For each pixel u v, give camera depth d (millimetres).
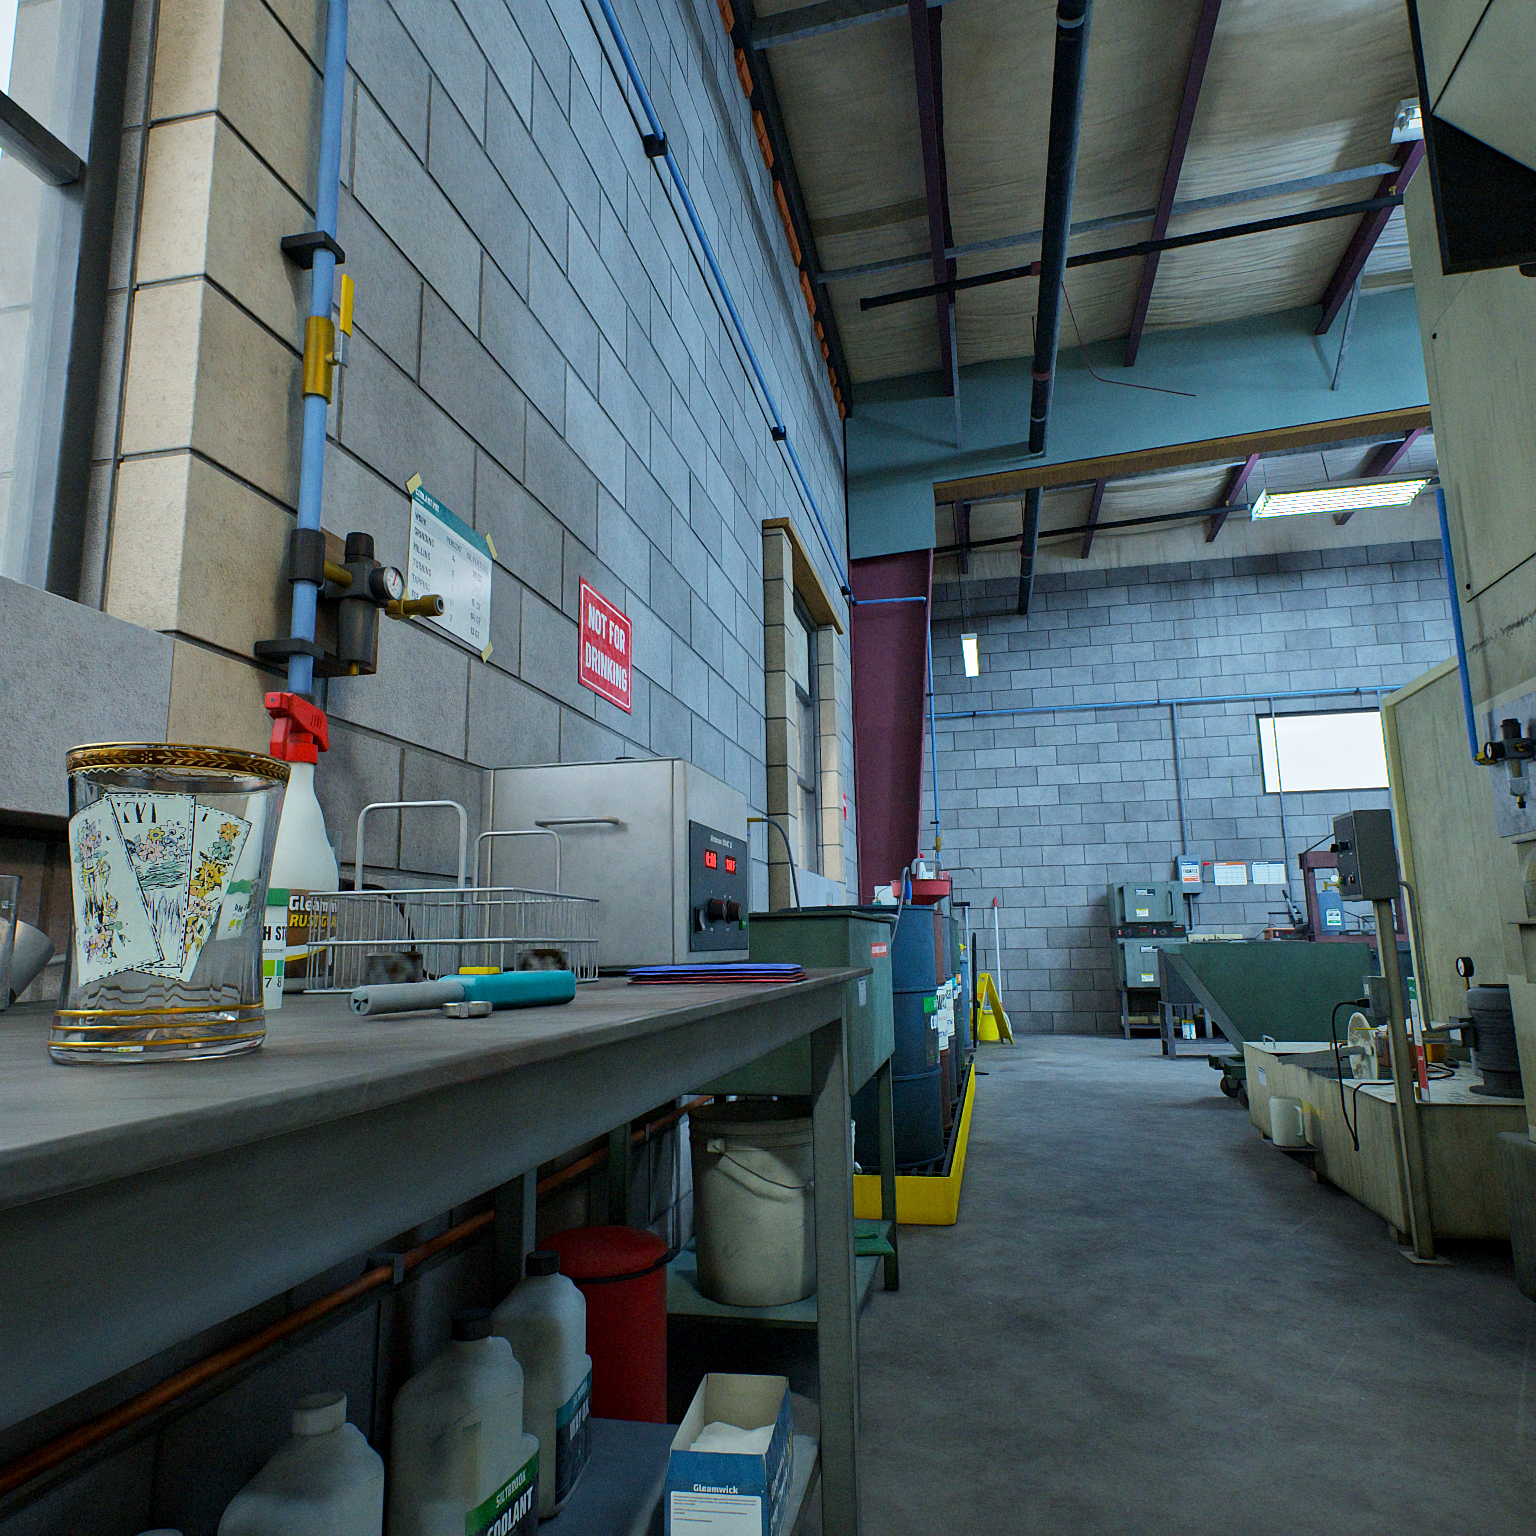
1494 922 4102
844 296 6652
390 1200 403
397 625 1653
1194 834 10194
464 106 1980
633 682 2756
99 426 1141
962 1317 2535
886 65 4933
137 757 377
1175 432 7098
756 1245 2130
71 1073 342
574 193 2524
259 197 1245
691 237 3603
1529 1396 2069
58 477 1092
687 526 3356
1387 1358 2259
